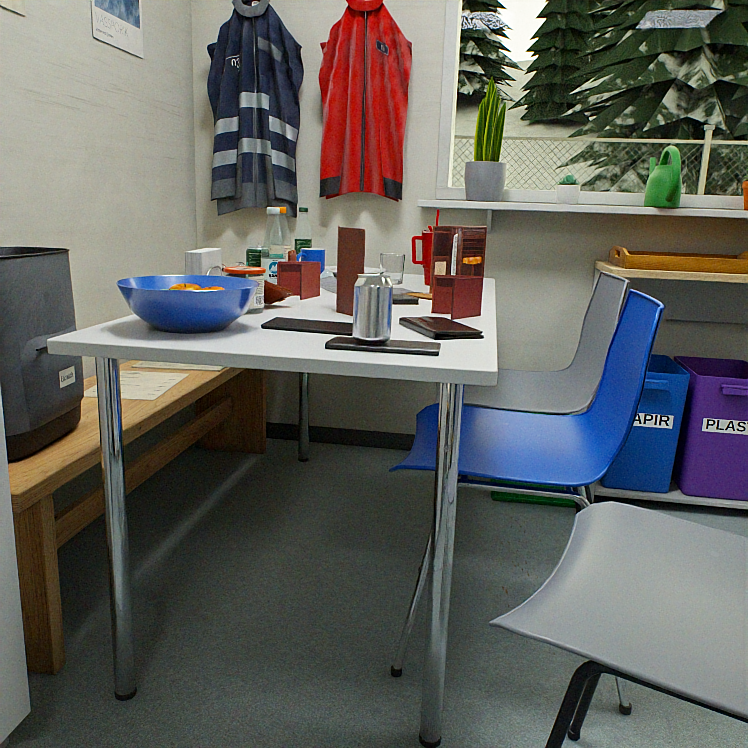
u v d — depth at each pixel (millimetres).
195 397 1973
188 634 1590
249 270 1467
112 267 2186
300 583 1821
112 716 1331
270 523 2155
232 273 1471
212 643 1561
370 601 1749
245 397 2702
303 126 2631
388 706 1384
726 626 911
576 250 2568
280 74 2497
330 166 2545
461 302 1534
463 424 1683
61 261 1475
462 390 1129
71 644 1540
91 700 1371
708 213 2309
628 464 2358
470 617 1696
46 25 1789
